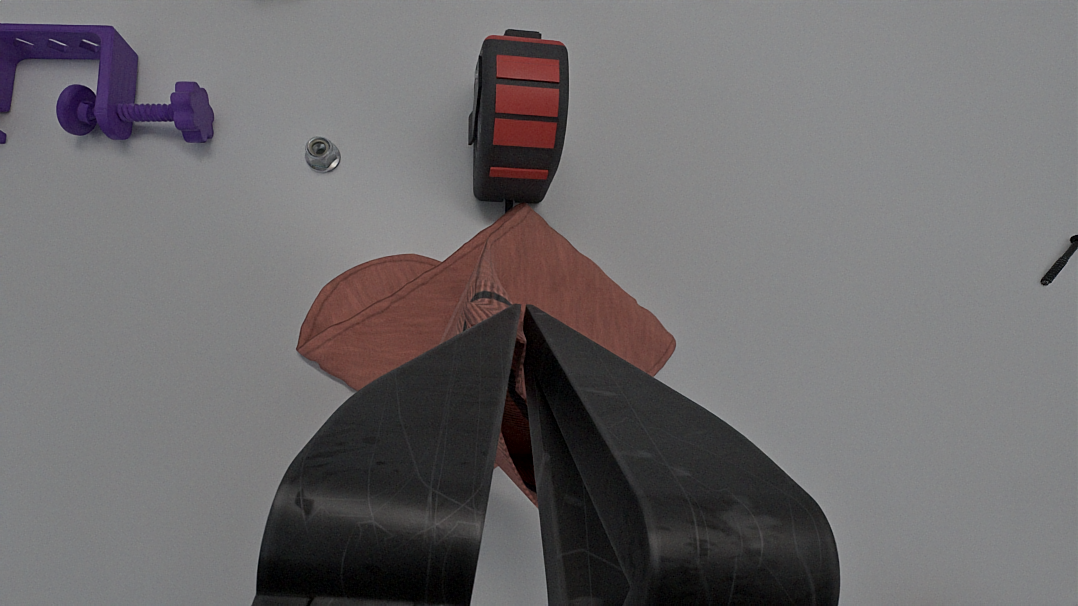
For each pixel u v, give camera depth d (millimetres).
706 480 59
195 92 255
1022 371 319
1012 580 289
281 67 287
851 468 289
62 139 261
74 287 248
